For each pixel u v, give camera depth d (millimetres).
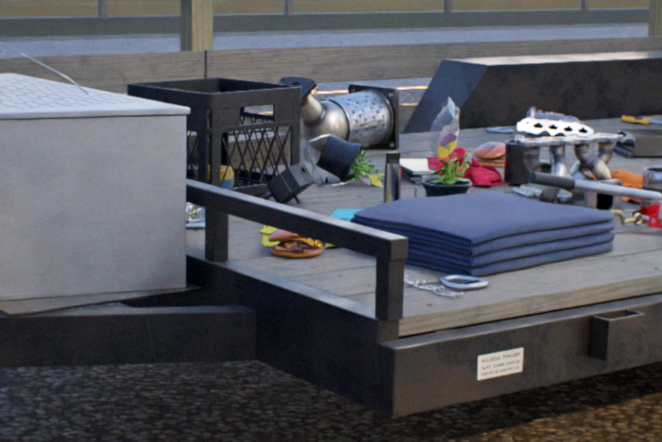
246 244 3332
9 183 2981
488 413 4006
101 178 3050
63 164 3016
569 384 4285
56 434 3769
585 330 2928
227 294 3088
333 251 3279
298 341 2894
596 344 2925
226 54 5494
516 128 5515
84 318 2949
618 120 5830
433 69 6073
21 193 2994
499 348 2801
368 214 3250
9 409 3959
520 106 5677
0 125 2955
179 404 4030
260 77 5596
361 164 4211
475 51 6187
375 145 4915
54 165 3009
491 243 3056
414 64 6011
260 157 4428
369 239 2690
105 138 3039
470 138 5207
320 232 2810
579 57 5996
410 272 3085
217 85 4183
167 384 4208
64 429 3808
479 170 4205
